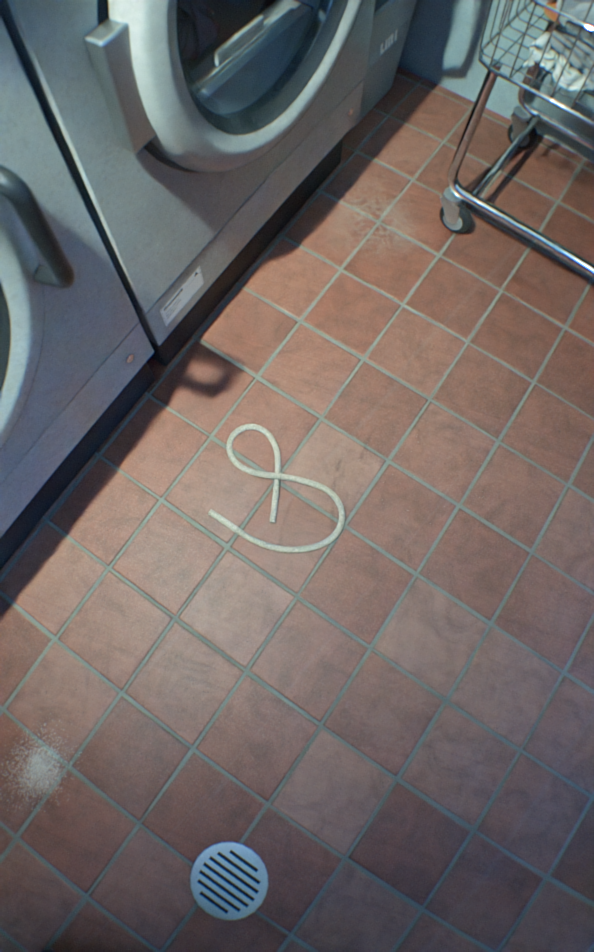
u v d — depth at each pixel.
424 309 1.136
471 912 0.819
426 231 1.193
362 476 1.035
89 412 0.896
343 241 1.187
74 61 0.481
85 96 0.519
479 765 0.888
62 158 0.545
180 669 0.940
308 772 0.890
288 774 0.891
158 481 1.037
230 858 0.849
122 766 0.895
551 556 0.986
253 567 0.990
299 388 1.088
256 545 1.000
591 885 0.823
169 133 0.604
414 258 1.173
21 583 0.986
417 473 1.035
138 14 0.464
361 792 0.879
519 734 0.900
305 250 1.184
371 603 0.968
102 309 0.764
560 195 1.225
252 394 1.086
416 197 1.221
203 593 0.977
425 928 0.814
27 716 0.919
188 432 1.065
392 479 1.033
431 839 0.855
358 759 0.895
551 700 0.915
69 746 0.904
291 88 0.777
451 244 1.183
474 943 0.804
